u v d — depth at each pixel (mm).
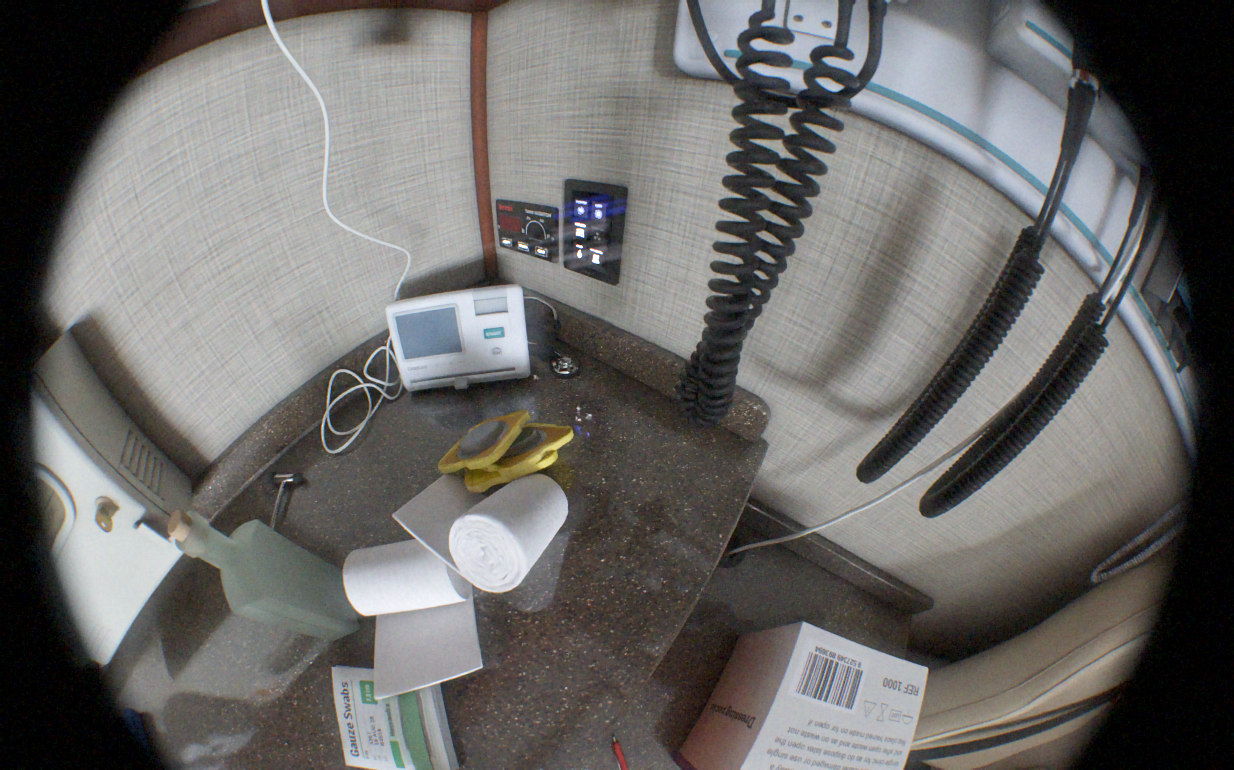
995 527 193
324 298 285
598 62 207
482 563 180
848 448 308
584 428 372
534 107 276
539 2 167
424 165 306
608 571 259
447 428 351
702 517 303
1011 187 67
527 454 276
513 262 473
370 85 175
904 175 137
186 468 149
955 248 138
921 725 167
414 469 307
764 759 142
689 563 269
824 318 254
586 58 208
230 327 180
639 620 230
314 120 151
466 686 172
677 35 142
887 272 192
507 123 309
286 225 196
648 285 357
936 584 291
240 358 204
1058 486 112
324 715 109
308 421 311
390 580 176
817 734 150
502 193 394
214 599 122
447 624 195
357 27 106
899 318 204
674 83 193
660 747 242
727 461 354
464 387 380
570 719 166
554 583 247
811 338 274
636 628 225
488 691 173
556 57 218
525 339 386
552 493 251
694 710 278
